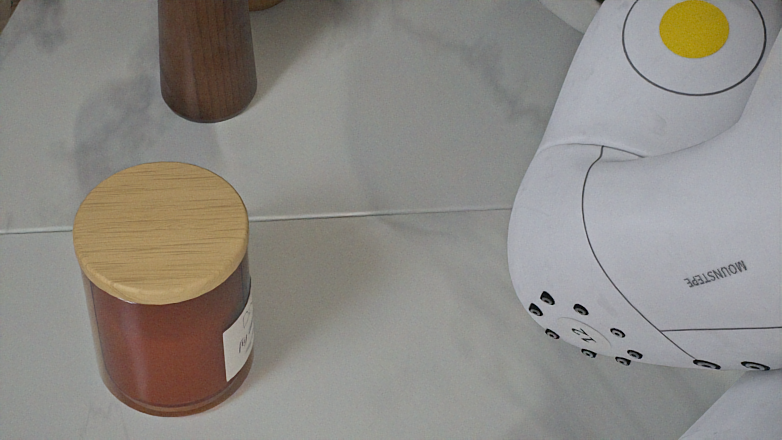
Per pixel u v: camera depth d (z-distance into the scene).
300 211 0.953
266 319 0.903
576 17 0.950
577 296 0.507
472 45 1.043
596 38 0.533
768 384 0.521
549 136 0.535
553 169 0.519
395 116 1.002
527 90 1.019
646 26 0.522
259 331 0.898
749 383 0.528
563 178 0.511
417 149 0.986
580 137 0.520
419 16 1.059
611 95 0.520
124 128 0.992
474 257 0.934
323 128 0.995
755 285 0.448
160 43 0.971
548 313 0.528
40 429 0.855
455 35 1.049
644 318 0.494
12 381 0.873
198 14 0.936
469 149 0.987
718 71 0.512
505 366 0.887
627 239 0.476
